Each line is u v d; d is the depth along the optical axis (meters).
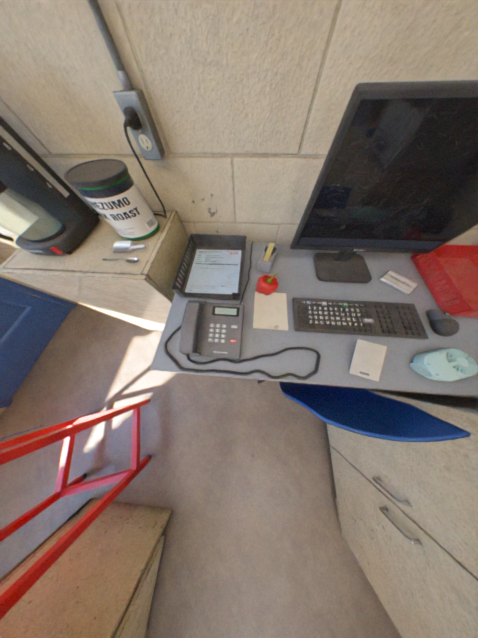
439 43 0.247
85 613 0.453
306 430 0.924
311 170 0.417
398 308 0.460
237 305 0.422
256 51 0.265
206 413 0.976
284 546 0.724
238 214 0.556
